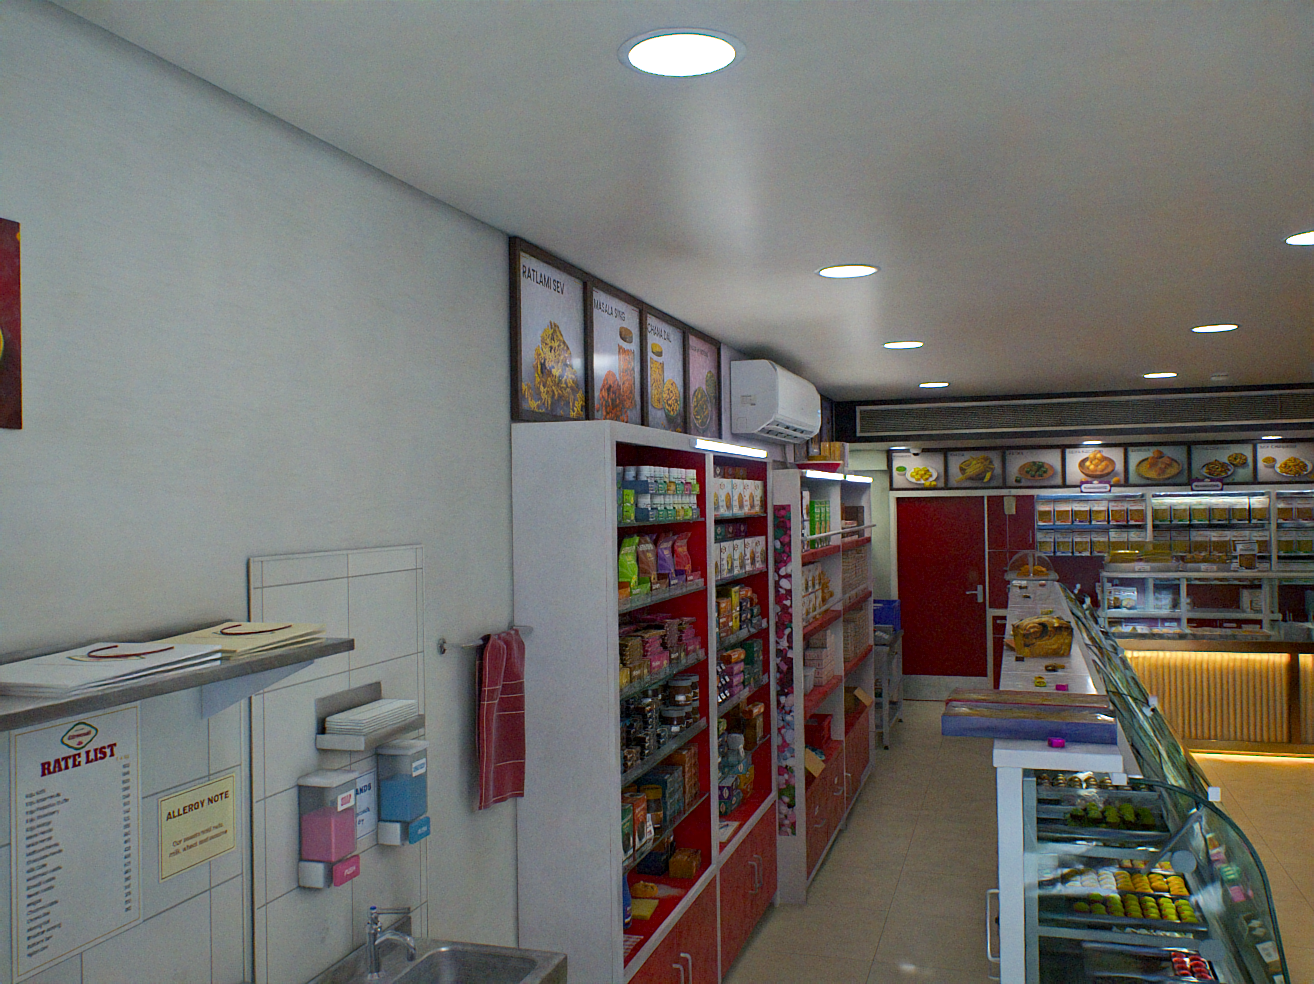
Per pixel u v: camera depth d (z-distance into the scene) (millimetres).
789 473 5407
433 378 2923
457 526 3034
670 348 4883
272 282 2296
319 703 2411
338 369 2514
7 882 1668
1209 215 3264
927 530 10684
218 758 2110
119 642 1880
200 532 2082
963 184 2901
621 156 2622
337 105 2261
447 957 2656
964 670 10583
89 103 1849
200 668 1705
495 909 3212
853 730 6994
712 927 4246
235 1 1790
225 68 2062
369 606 2607
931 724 9623
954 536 10612
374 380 2654
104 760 1846
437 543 2928
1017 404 8884
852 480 7085
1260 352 6474
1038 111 2359
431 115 2327
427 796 2841
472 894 3080
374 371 2655
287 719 2310
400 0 1795
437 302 2950
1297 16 1907
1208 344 6092
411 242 2828
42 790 1729
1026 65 2106
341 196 2537
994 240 3541
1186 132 2511
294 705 2333
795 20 1892
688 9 1844
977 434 8974
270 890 2249
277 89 2169
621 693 3455
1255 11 1885
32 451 1731
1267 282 4319
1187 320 5236
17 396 1701
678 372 4992
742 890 4704
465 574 3073
